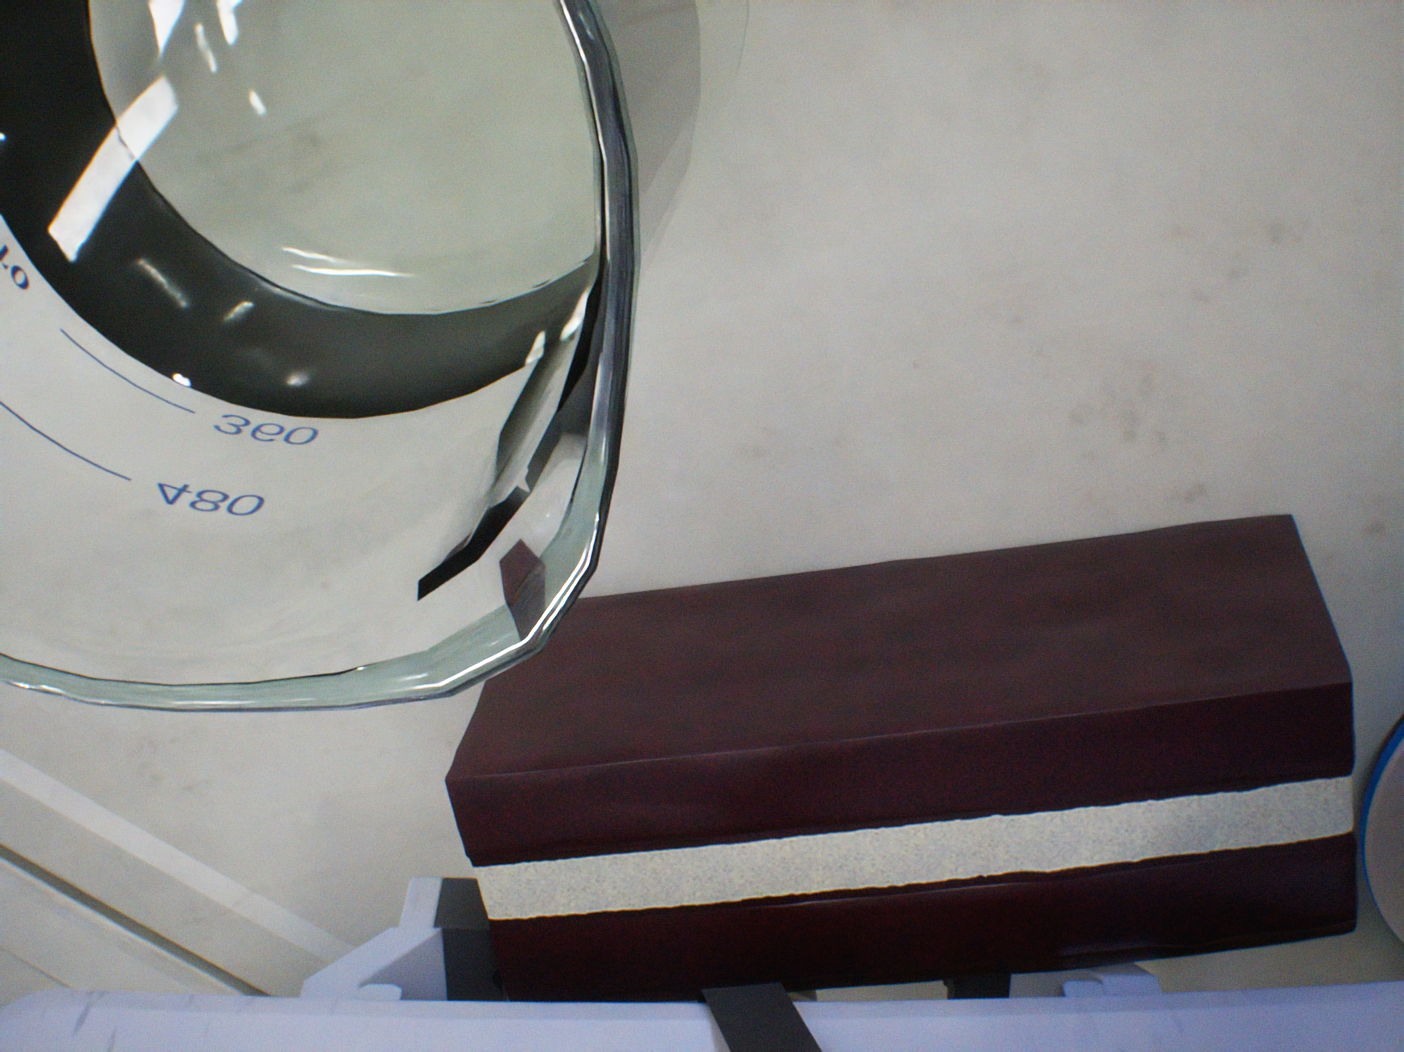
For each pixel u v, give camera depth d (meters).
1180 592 0.267
